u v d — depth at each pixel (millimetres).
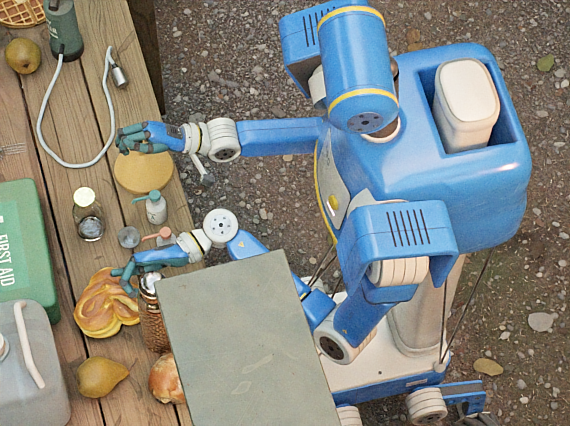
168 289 1965
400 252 2370
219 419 1875
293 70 2621
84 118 3085
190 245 2752
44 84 3126
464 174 2467
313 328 2743
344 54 2301
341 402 3356
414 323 3180
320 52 2363
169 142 2821
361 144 2485
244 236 2767
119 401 2775
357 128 2313
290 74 2634
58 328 2847
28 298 2776
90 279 2872
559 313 3760
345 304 2606
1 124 3075
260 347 1925
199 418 1875
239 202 3907
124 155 2831
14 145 3050
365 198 2476
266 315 1948
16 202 2878
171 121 4030
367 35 2317
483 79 2493
